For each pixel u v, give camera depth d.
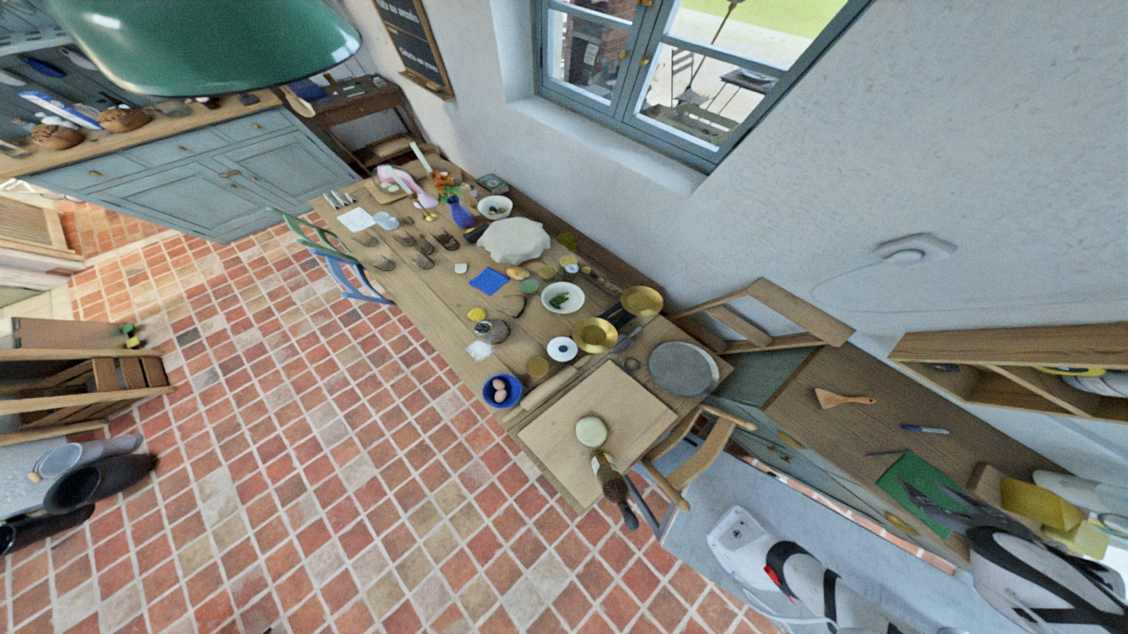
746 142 0.636
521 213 1.673
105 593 1.132
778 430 0.818
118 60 0.275
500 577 1.150
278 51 0.300
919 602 0.600
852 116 0.482
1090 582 0.342
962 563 0.643
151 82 0.288
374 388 1.545
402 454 1.381
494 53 1.006
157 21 0.255
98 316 1.785
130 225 2.201
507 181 1.890
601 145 1.040
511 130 1.332
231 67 0.289
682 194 0.892
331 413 1.479
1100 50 0.308
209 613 1.101
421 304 1.034
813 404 0.762
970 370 0.643
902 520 0.694
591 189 1.234
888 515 0.714
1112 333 0.436
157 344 1.686
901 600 0.602
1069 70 0.327
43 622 1.091
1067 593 0.335
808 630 0.580
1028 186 0.410
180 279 1.932
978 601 0.600
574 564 1.169
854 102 0.468
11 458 1.196
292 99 0.430
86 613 1.104
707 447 0.709
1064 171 0.379
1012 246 0.466
